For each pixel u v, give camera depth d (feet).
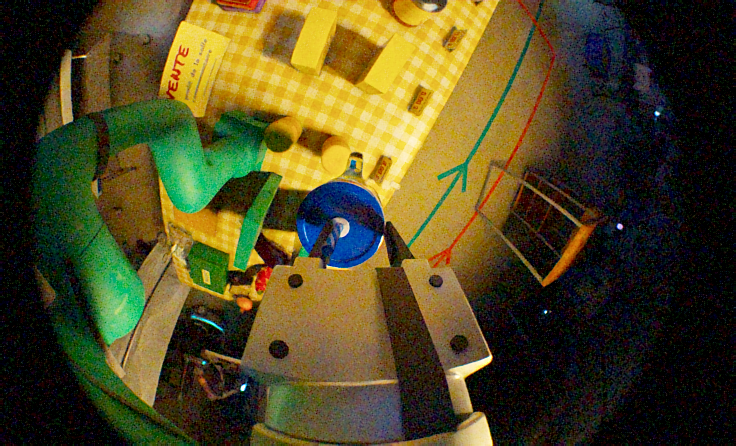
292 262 1.376
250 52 1.015
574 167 5.307
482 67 3.193
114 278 0.189
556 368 14.091
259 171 1.532
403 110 1.450
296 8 0.888
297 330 0.167
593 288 4.983
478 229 5.980
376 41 1.121
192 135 0.607
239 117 1.123
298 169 1.602
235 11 0.765
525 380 22.148
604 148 5.026
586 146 4.762
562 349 19.896
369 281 0.235
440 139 4.111
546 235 7.611
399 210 5.020
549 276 2.617
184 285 3.771
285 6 0.860
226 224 1.775
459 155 4.387
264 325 0.165
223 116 1.043
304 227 0.502
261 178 1.587
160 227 4.148
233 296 2.463
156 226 4.098
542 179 4.126
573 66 2.812
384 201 1.895
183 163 0.591
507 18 2.369
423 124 1.531
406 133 1.560
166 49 1.873
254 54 1.033
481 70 3.236
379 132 1.530
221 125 1.072
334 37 1.072
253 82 1.153
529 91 3.496
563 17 1.794
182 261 1.832
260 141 1.195
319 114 1.386
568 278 6.936
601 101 3.431
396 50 0.832
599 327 12.765
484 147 4.339
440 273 0.248
